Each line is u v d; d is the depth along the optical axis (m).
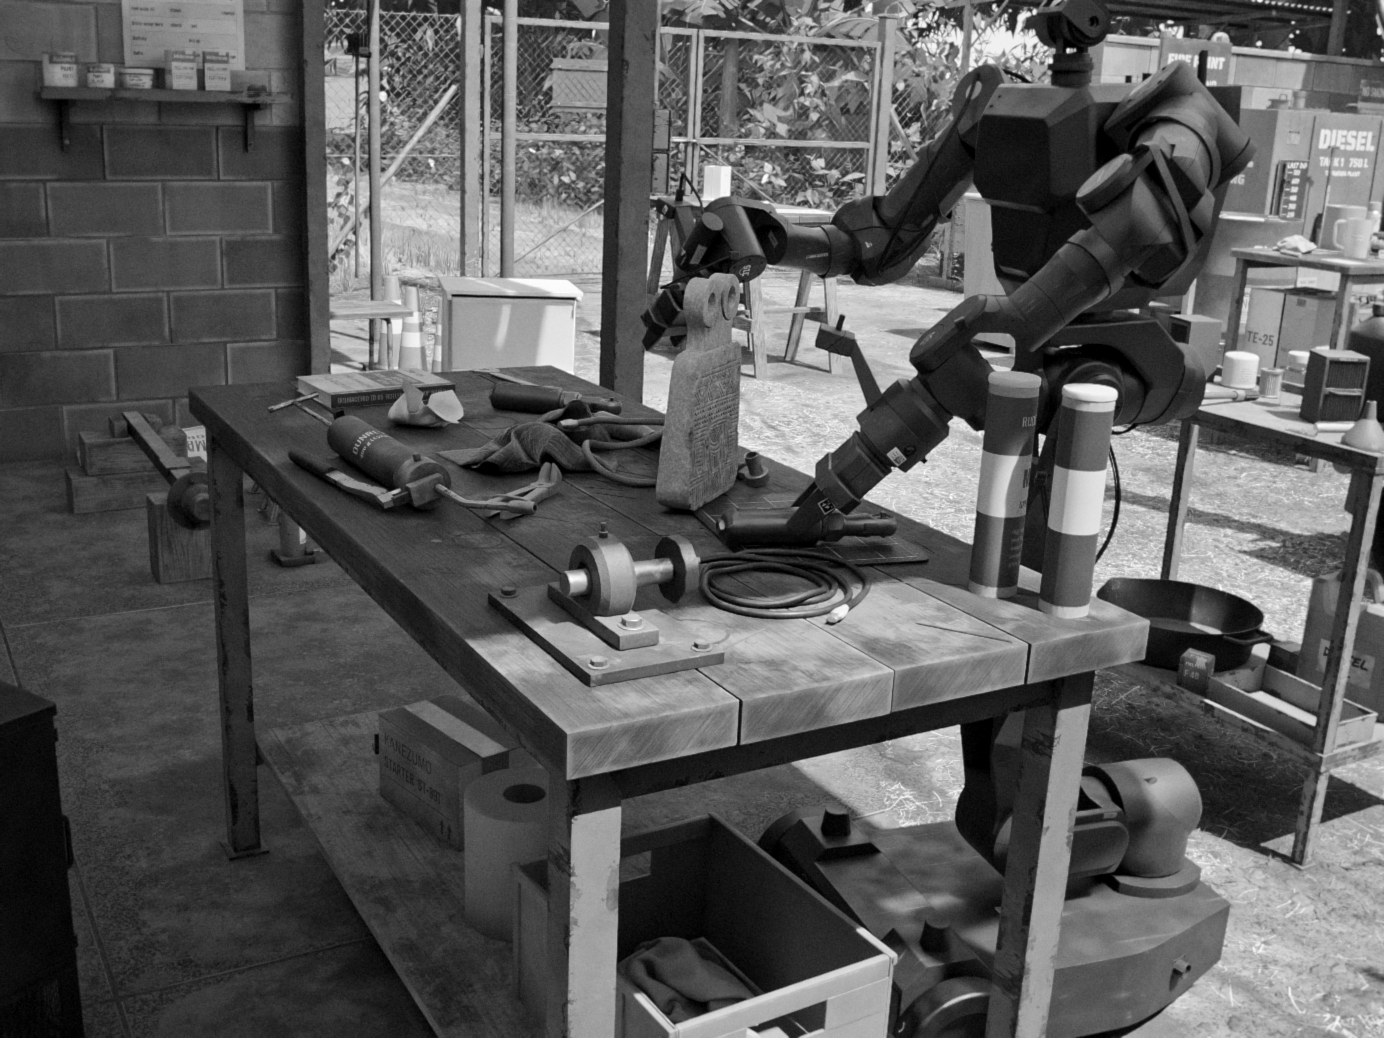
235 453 2.193
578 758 1.222
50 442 5.268
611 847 1.300
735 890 1.974
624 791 1.300
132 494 4.709
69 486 4.659
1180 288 2.030
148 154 5.170
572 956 1.311
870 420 1.656
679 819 2.869
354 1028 2.186
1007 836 2.219
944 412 1.644
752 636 1.442
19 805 1.911
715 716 1.283
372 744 2.618
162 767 2.980
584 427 2.105
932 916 2.096
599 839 1.291
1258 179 8.384
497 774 2.120
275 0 5.244
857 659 1.395
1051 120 1.880
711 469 1.880
